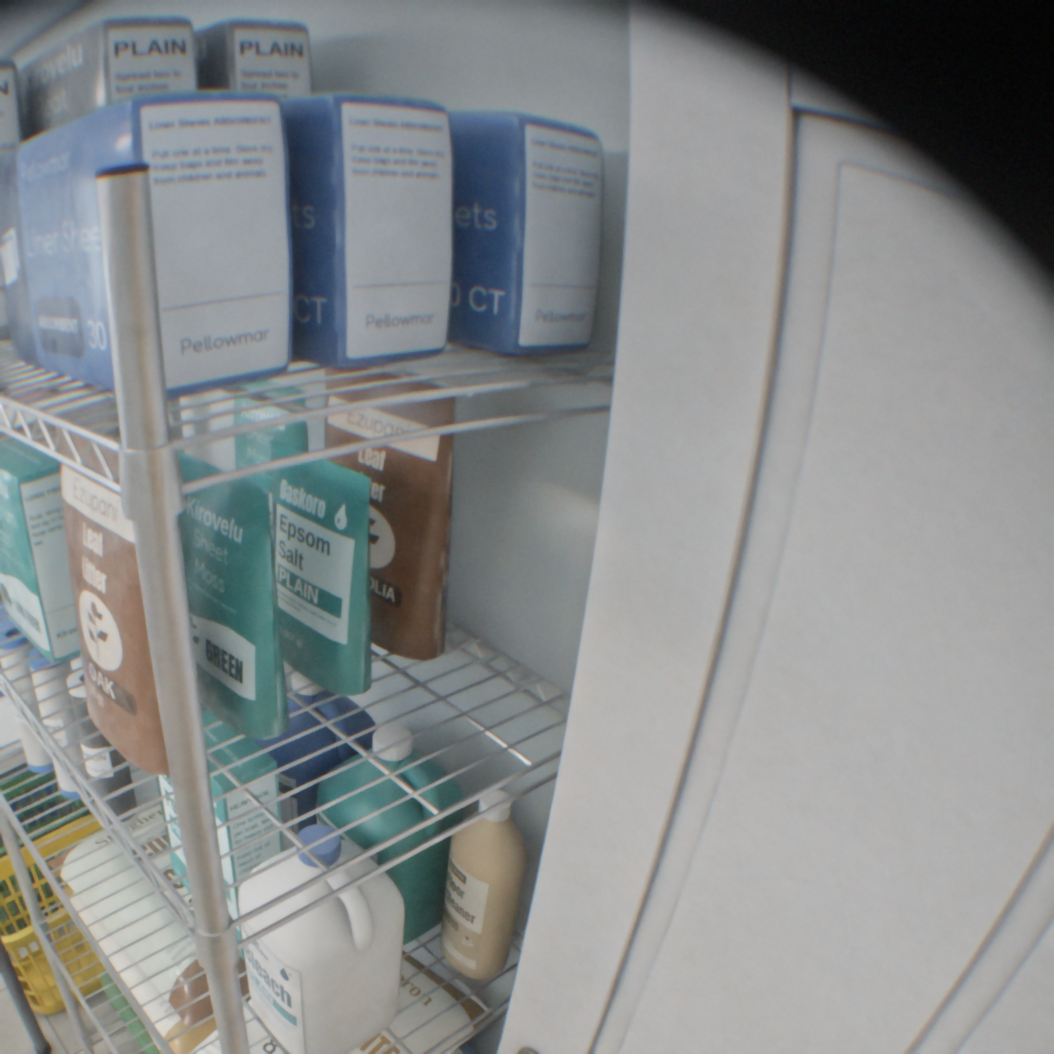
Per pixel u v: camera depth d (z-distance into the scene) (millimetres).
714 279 372
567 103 468
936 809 435
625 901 733
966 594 354
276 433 922
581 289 513
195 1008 1350
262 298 420
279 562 835
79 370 489
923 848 455
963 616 363
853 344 329
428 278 459
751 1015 658
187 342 418
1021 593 322
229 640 758
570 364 541
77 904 1652
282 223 390
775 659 496
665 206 361
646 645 583
